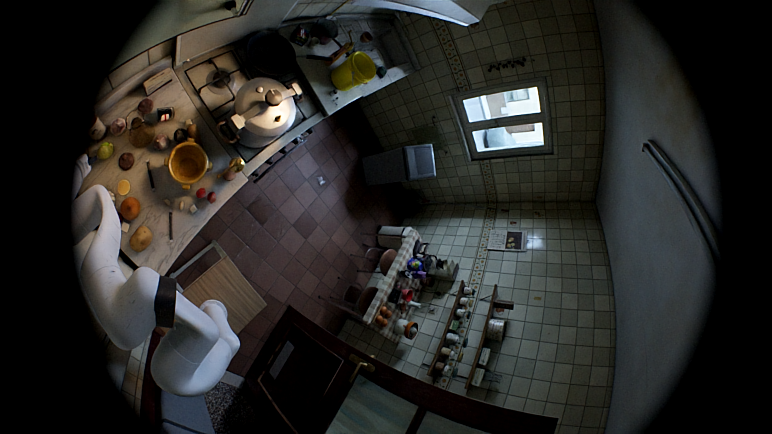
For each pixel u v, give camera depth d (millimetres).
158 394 431
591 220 1635
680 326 288
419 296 2013
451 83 1679
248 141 590
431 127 2070
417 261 1793
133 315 120
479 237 2234
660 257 545
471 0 343
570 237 1660
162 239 410
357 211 2337
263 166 1445
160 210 404
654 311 514
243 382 1152
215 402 895
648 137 593
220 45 450
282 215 1609
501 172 2157
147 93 285
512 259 1845
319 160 1899
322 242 1954
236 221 1283
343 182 2160
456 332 1594
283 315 1554
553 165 1771
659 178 551
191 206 495
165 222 420
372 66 942
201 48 378
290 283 1657
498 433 506
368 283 2457
